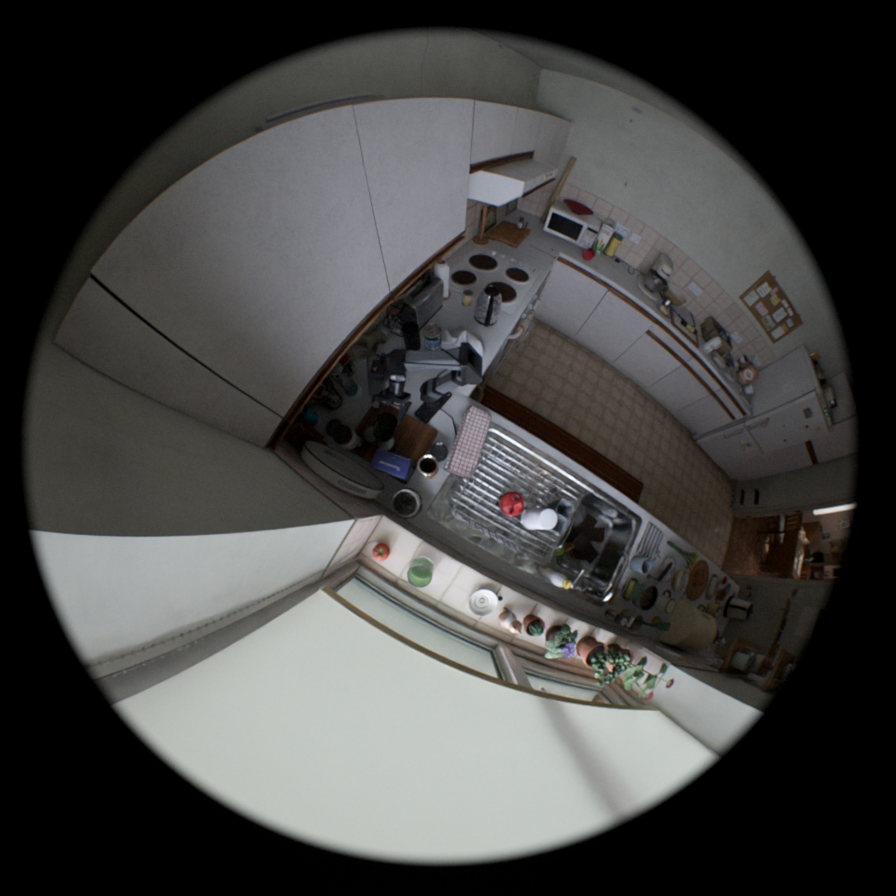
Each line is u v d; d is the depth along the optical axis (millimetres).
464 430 987
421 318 1117
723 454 1650
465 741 180
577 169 963
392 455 897
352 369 1092
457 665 385
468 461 968
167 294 165
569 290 1714
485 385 2117
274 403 513
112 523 58
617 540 1011
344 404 1096
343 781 71
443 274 1077
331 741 116
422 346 1171
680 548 882
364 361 1152
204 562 144
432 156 366
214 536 150
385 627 411
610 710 302
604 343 1953
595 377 2159
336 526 445
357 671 253
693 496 1844
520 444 1048
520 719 254
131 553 68
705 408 1579
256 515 240
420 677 305
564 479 1016
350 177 281
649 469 1928
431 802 70
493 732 210
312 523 347
